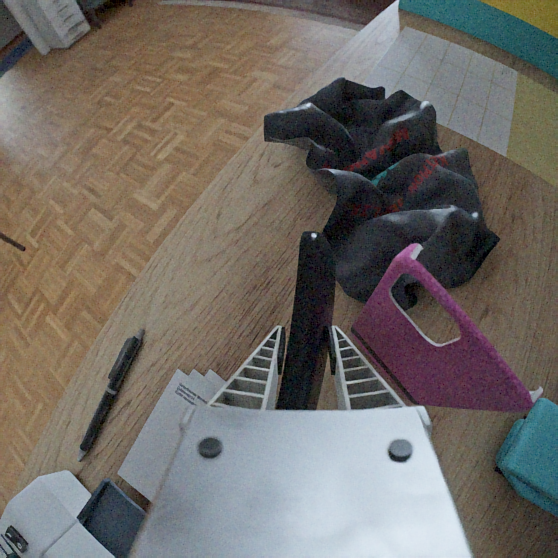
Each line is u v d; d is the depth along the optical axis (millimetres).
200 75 1463
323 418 76
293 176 289
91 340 1035
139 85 1508
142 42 1712
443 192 233
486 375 94
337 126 254
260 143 307
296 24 1574
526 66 333
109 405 231
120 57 1678
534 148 280
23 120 1618
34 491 167
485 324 228
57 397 972
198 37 1628
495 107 303
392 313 138
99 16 2101
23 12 1544
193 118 1343
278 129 234
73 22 1779
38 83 1785
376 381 122
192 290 261
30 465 218
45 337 1057
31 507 156
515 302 230
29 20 1642
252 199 285
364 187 227
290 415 77
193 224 282
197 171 1228
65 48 1913
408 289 227
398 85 322
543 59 313
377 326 168
